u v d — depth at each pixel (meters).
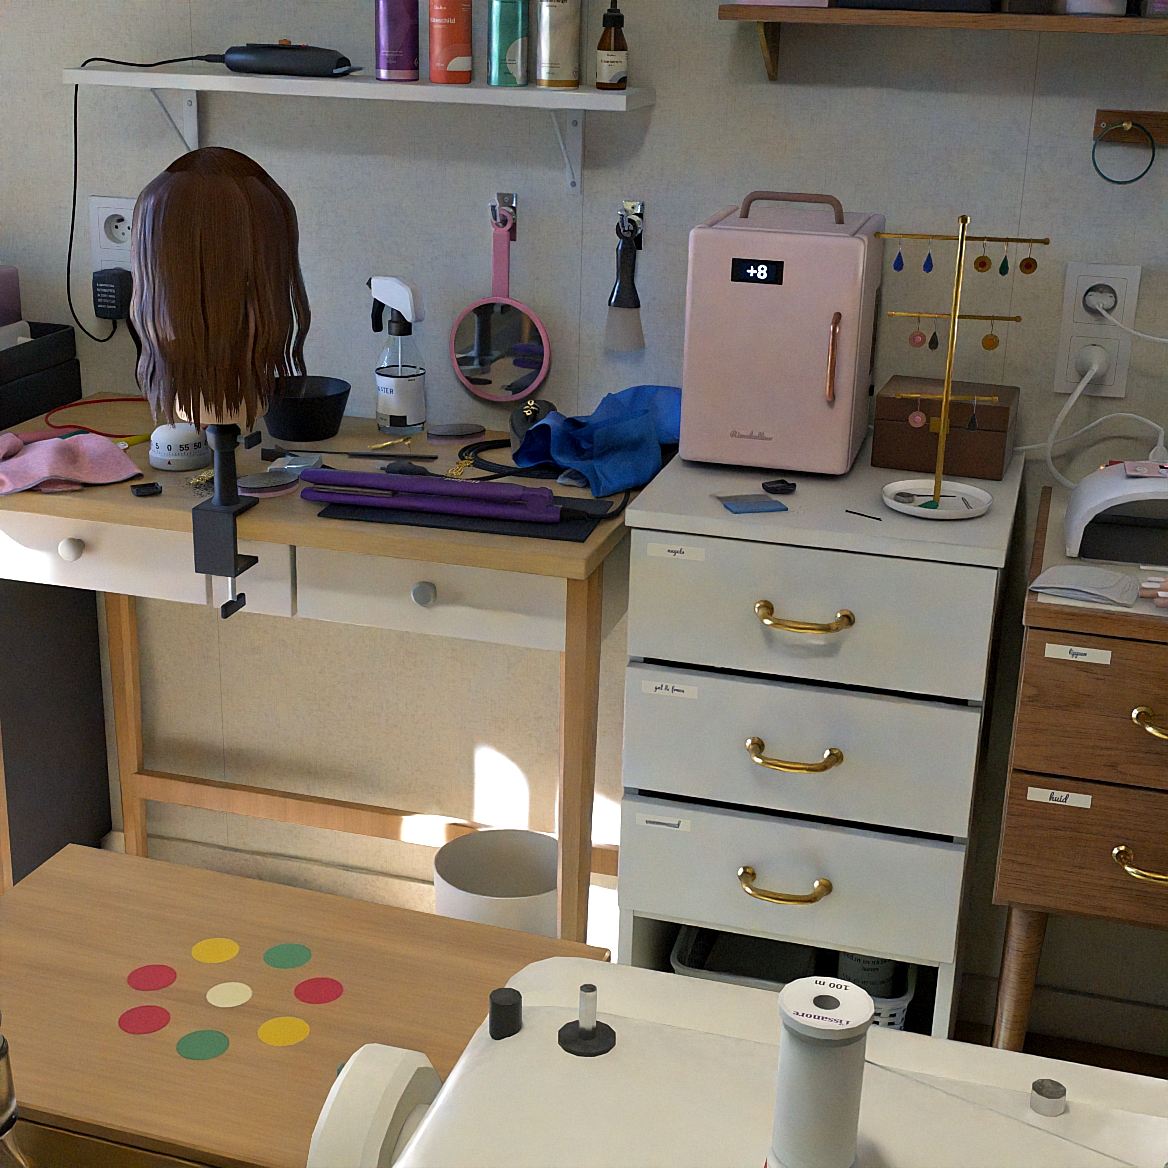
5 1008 0.775
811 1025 0.446
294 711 2.532
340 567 1.972
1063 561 1.836
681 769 1.920
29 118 2.352
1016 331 2.080
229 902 0.868
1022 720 1.752
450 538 1.854
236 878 0.891
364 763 2.526
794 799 1.894
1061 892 1.799
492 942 0.839
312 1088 0.726
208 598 2.038
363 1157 0.519
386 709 2.487
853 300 1.866
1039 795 1.772
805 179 2.093
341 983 0.802
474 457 2.094
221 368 1.790
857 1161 0.472
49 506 1.966
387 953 0.827
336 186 2.261
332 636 2.474
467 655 2.424
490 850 2.355
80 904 0.862
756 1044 0.530
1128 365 2.049
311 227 2.289
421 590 1.924
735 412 1.938
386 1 2.059
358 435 2.247
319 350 2.341
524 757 2.449
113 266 2.377
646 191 2.151
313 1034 0.763
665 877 1.969
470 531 1.876
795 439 1.930
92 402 2.367
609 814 2.440
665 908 1.981
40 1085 0.723
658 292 2.187
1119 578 1.763
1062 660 1.721
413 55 2.088
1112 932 2.286
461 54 2.059
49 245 2.404
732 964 2.177
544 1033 0.531
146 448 2.160
